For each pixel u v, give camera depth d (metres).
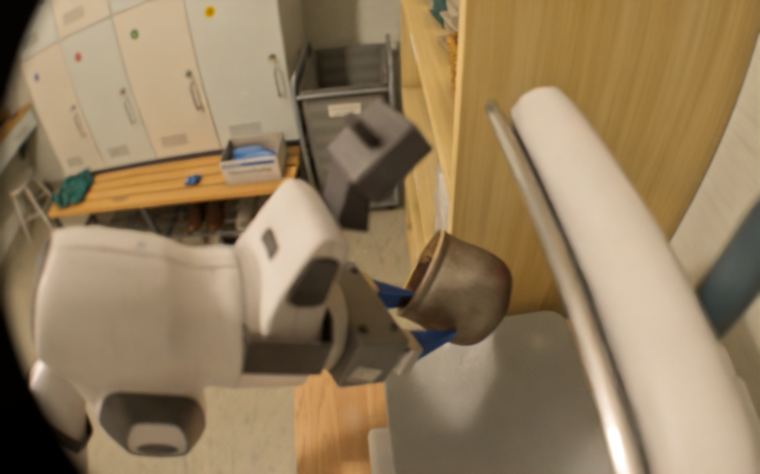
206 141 1.678
